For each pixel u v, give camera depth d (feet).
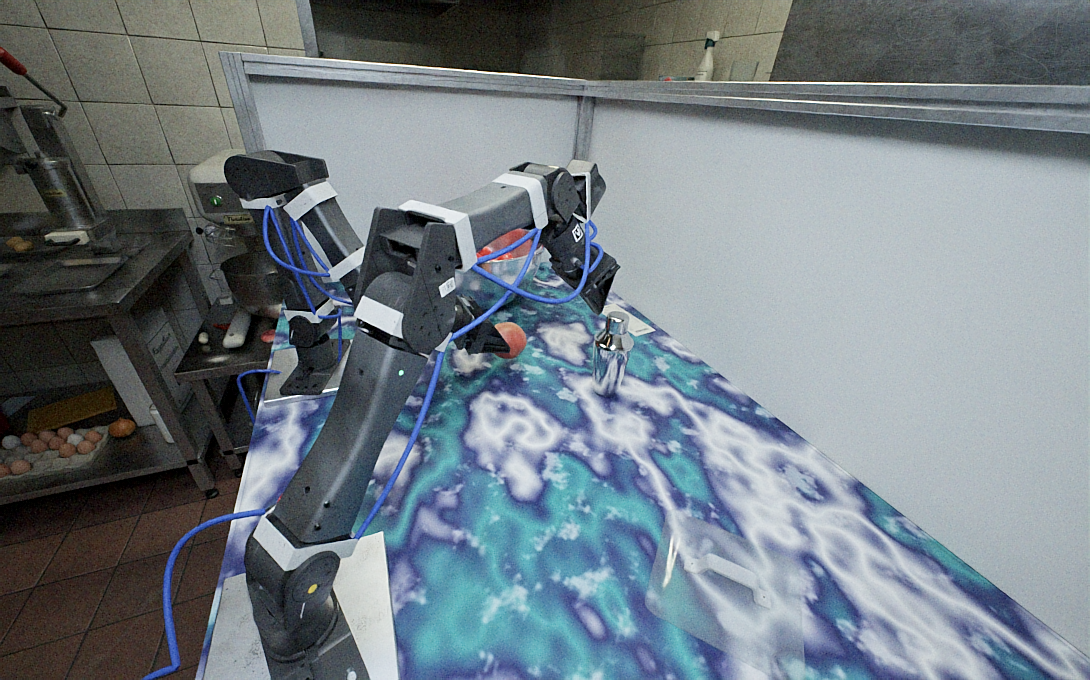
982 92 1.519
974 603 1.727
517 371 2.962
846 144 2.073
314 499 1.238
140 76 4.695
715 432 2.532
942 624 1.648
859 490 2.208
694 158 2.996
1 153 4.596
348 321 3.434
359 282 1.312
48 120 3.938
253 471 2.090
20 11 4.161
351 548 1.353
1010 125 1.468
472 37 13.862
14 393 5.772
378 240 1.299
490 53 14.285
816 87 2.042
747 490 2.165
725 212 2.815
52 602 4.161
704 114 2.855
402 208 1.340
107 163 4.960
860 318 2.134
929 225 1.819
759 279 2.649
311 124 3.386
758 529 1.970
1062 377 1.529
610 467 2.246
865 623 1.635
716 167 2.828
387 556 1.756
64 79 4.496
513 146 4.090
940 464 1.912
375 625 1.488
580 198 1.943
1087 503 1.519
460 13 13.418
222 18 4.706
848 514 2.072
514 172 1.658
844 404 2.274
